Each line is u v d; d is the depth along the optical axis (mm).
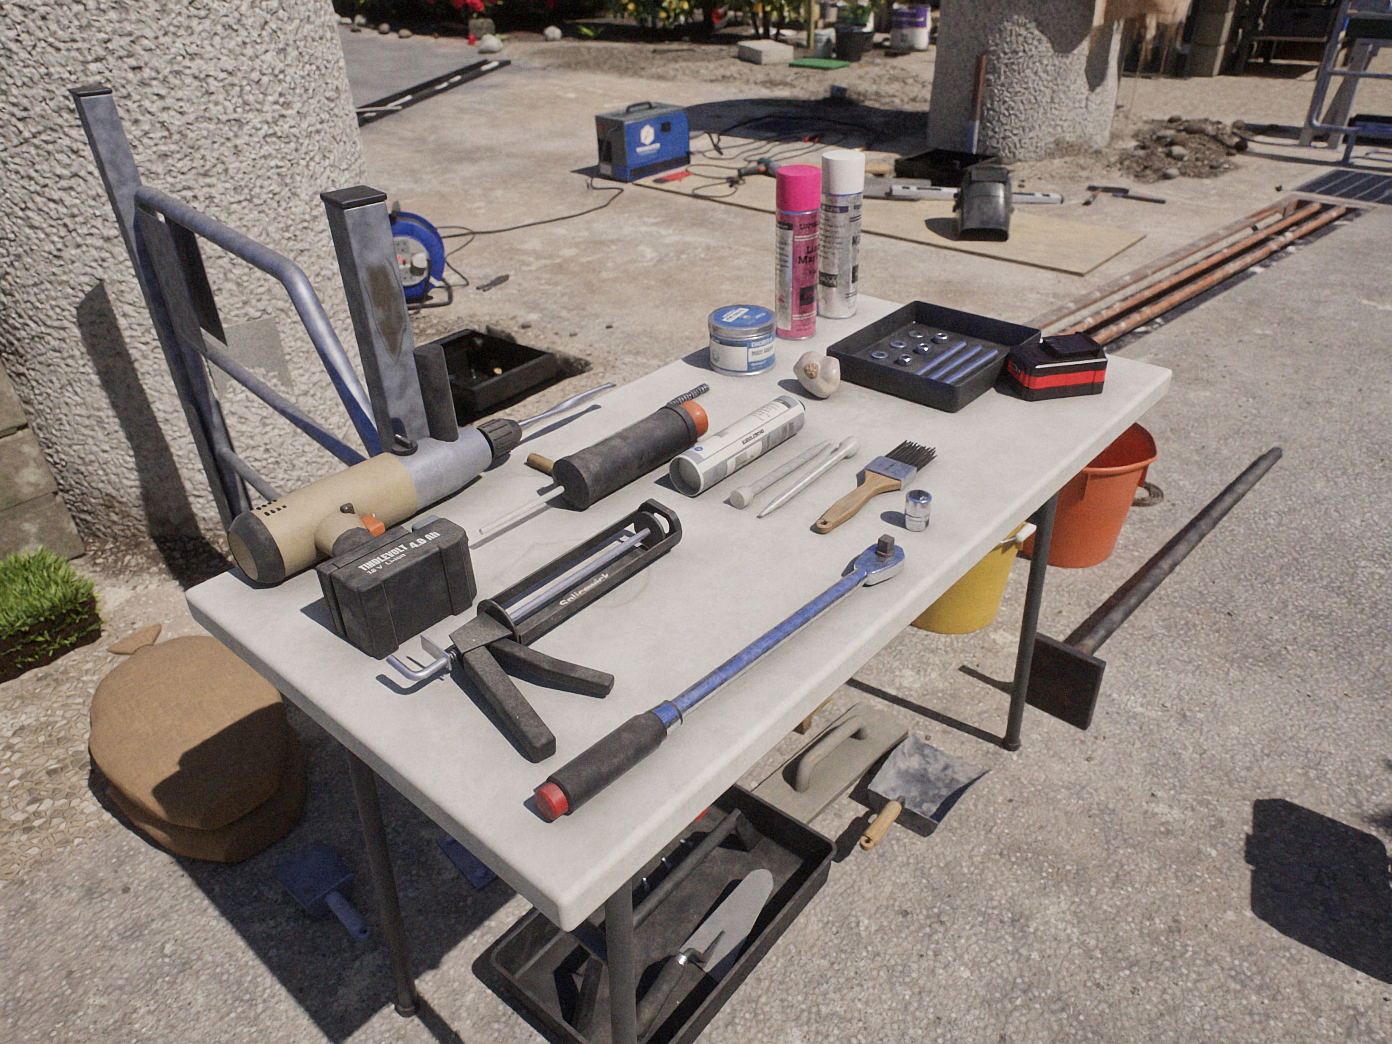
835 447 1244
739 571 1026
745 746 826
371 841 1249
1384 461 2632
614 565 1033
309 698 893
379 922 1550
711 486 1173
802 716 886
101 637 2165
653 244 4404
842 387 1390
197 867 1650
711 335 1428
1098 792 1724
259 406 2338
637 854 752
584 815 763
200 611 1011
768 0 9099
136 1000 1459
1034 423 1281
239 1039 1403
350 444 2536
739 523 1103
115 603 2271
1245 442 2741
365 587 885
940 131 5539
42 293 2130
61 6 1873
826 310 1601
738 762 824
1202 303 3608
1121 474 2112
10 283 2133
